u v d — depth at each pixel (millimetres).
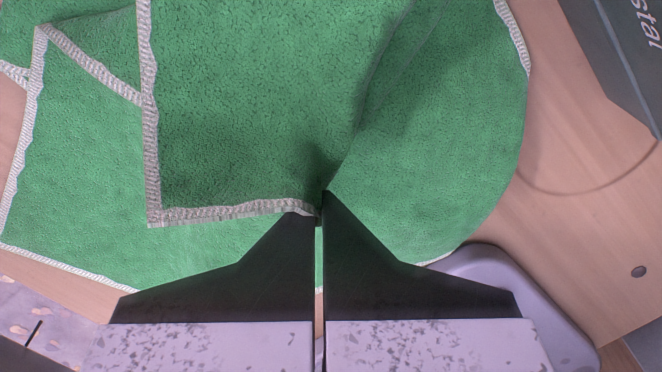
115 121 171
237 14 125
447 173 174
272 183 126
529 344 79
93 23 136
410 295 90
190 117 132
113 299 226
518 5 161
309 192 128
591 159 197
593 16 139
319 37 125
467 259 209
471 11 155
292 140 136
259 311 86
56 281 218
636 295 244
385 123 156
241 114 135
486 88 162
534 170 198
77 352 1549
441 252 207
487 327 82
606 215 213
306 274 97
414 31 140
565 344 240
